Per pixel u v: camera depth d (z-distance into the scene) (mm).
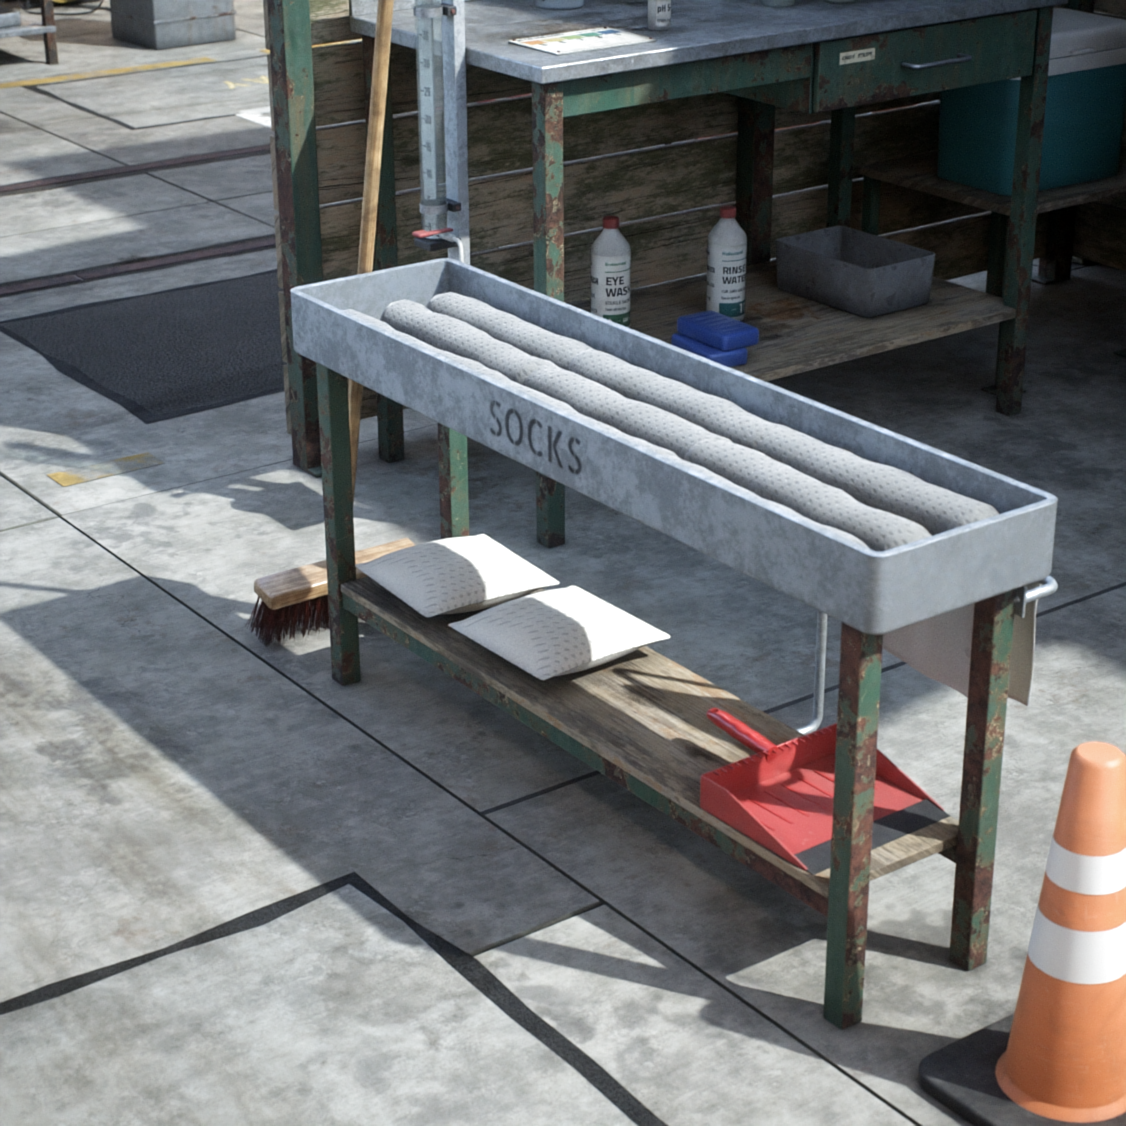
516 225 4827
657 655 3414
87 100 7967
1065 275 5863
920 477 2881
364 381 3393
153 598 4072
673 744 3153
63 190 6801
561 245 4056
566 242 4921
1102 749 2551
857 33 4284
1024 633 2924
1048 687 3723
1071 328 5495
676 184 5050
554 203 4017
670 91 4103
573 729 3198
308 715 3649
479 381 3132
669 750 3137
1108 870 2559
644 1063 2789
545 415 3019
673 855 3241
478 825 3323
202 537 4329
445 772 3470
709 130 5058
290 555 4246
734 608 4016
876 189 5255
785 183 5240
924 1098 2721
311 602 3891
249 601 4056
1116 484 4552
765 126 5068
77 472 4646
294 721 3630
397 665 3813
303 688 3742
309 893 3151
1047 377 5161
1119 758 2533
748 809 2980
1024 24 4556
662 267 5103
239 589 4104
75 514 4439
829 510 2769
